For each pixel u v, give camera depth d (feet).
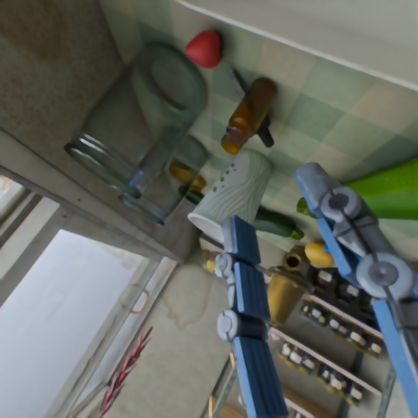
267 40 0.516
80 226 1.252
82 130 0.880
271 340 5.532
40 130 0.730
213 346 5.484
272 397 0.299
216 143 1.013
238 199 0.833
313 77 0.536
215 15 0.448
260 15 0.432
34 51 0.613
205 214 0.818
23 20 0.562
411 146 0.564
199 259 6.049
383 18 0.383
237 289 0.372
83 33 0.706
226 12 0.443
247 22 0.435
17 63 0.592
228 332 0.345
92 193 1.167
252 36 0.525
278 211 1.314
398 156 0.605
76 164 0.937
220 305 5.741
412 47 0.386
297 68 0.536
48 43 0.634
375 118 0.547
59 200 0.984
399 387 4.316
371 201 0.612
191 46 0.548
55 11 0.613
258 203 0.898
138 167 1.411
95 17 0.716
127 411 5.113
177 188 1.979
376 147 0.614
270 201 1.252
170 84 0.819
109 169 1.155
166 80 0.811
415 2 0.351
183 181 1.665
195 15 0.551
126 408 5.127
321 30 0.414
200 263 6.021
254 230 0.490
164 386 5.247
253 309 0.359
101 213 1.333
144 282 3.353
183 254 5.007
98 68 0.811
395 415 4.143
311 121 0.648
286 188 1.044
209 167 1.271
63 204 1.017
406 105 0.490
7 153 0.700
